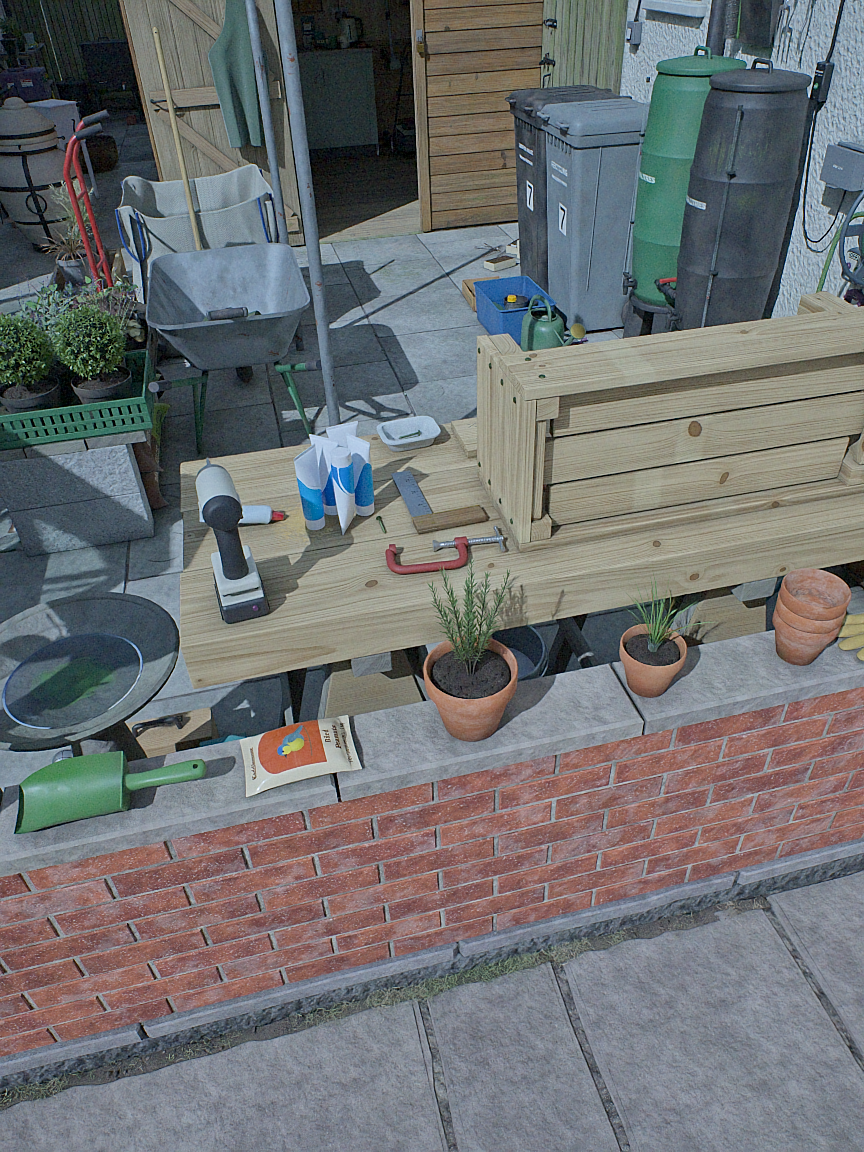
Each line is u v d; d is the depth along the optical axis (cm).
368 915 161.5
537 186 428.6
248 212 396.2
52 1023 158.0
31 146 537.0
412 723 143.7
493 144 564.2
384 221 611.5
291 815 137.4
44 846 126.9
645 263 369.1
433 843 152.1
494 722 137.0
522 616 146.1
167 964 155.2
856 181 282.9
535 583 142.0
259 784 132.2
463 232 584.1
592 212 391.2
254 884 146.5
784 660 152.0
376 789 136.7
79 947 145.5
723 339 140.5
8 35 874.5
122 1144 158.0
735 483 154.3
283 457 178.2
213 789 134.2
